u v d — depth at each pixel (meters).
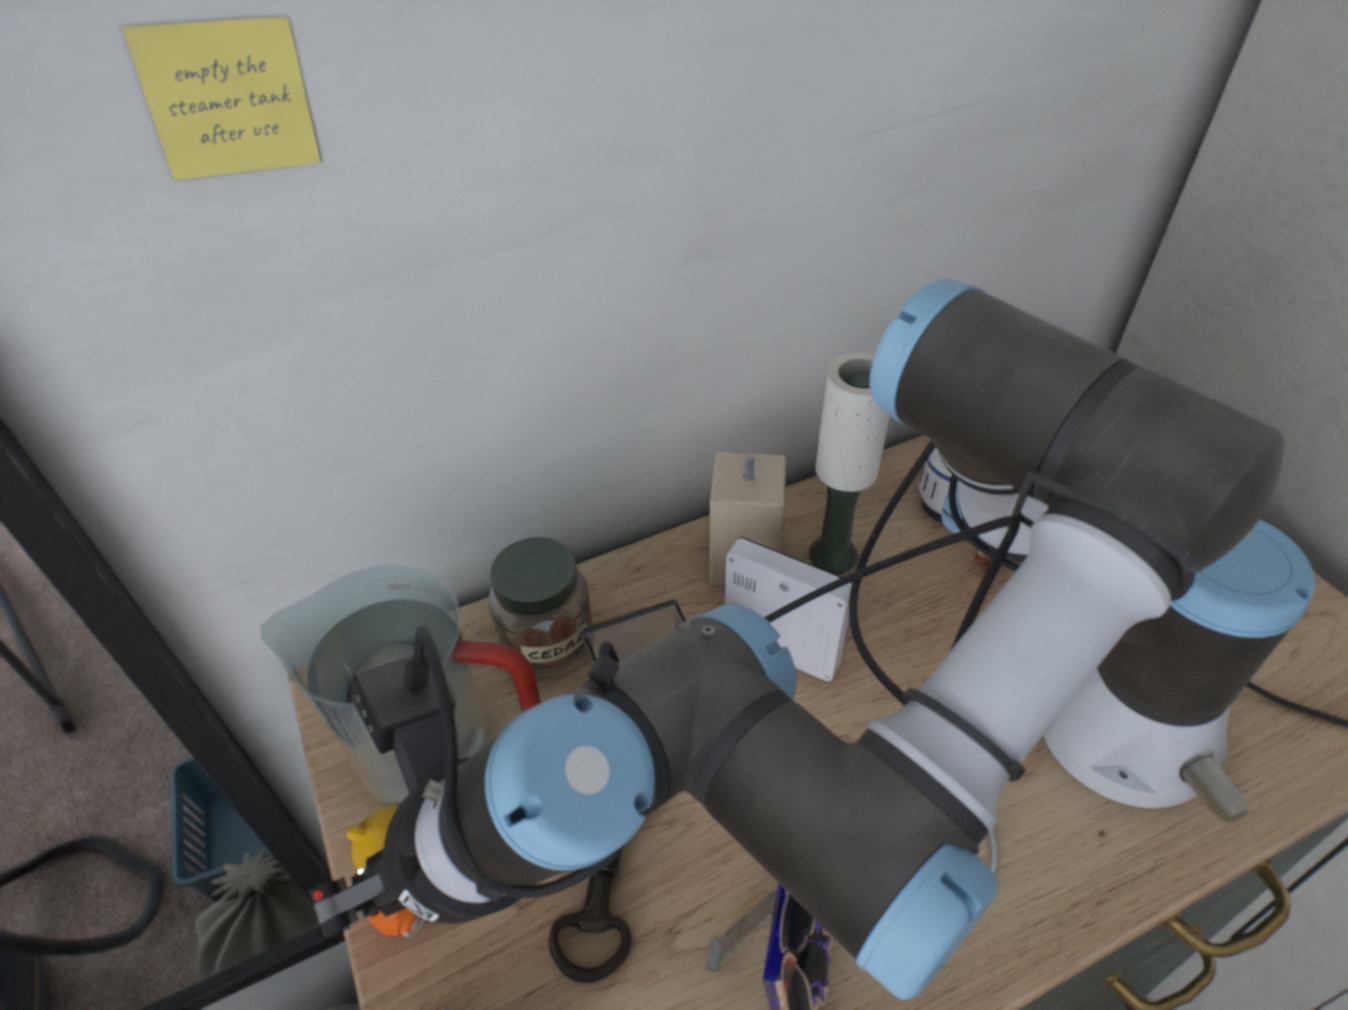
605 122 0.593
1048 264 0.889
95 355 0.548
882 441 0.718
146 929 0.921
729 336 0.764
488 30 0.525
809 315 0.790
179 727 0.744
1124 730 0.645
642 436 0.796
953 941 0.340
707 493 0.887
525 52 0.542
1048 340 0.420
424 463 0.709
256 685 0.787
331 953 1.154
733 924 0.622
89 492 0.603
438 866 0.418
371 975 0.605
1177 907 0.629
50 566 0.598
